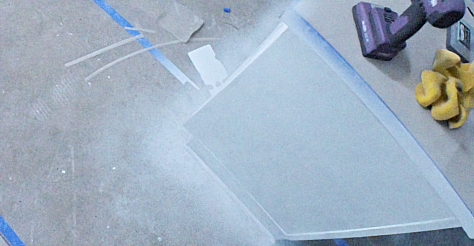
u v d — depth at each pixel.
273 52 0.831
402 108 0.606
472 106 0.593
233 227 1.387
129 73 1.632
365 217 0.844
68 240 1.387
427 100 0.586
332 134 0.807
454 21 0.456
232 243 1.364
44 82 1.621
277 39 0.796
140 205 1.430
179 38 1.689
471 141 0.573
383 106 0.605
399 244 1.310
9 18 1.736
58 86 1.613
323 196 0.960
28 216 1.421
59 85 1.615
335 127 0.787
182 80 1.618
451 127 0.579
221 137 1.260
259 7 1.759
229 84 1.049
